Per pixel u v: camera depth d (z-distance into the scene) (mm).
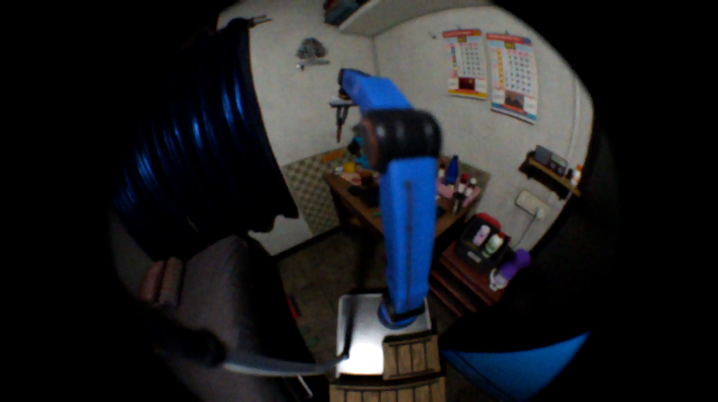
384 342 494
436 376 286
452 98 534
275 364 119
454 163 676
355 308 753
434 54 393
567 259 117
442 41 284
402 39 420
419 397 197
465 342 351
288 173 980
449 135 700
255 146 636
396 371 362
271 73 479
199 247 667
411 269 296
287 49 396
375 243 1458
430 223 255
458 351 353
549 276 174
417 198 229
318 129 914
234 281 520
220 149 514
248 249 873
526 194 419
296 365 166
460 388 280
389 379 358
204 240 767
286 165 936
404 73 642
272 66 444
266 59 382
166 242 403
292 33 302
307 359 563
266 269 993
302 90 672
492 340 216
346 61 642
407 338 572
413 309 417
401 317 420
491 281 466
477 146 585
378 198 731
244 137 597
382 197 288
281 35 280
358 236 1551
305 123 837
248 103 473
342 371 436
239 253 709
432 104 662
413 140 182
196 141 412
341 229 1615
